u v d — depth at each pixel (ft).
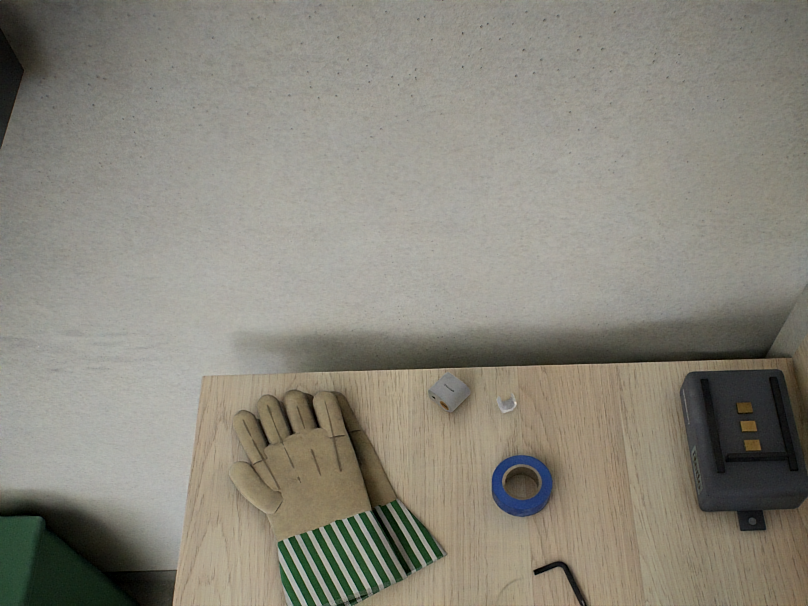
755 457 2.735
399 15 2.063
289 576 2.666
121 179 2.512
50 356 3.334
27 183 2.514
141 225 2.690
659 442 2.963
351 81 2.229
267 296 3.038
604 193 2.630
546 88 2.270
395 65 2.190
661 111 2.352
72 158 2.433
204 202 2.608
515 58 2.183
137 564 5.527
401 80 2.232
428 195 2.613
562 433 2.981
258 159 2.460
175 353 3.344
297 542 2.718
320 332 3.249
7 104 2.076
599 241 2.830
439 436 2.978
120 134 2.361
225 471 2.920
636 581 2.733
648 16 2.087
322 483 2.805
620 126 2.394
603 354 3.453
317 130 2.371
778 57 2.206
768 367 3.102
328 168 2.500
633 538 2.801
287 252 2.828
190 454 4.136
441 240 2.800
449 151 2.456
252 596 2.716
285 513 2.761
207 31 2.085
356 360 3.433
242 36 2.100
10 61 2.097
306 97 2.270
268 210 2.648
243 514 2.846
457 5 2.044
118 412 3.746
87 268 2.868
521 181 2.573
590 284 3.037
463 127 2.379
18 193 2.549
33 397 3.608
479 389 3.065
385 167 2.504
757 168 2.556
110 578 5.730
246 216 2.669
